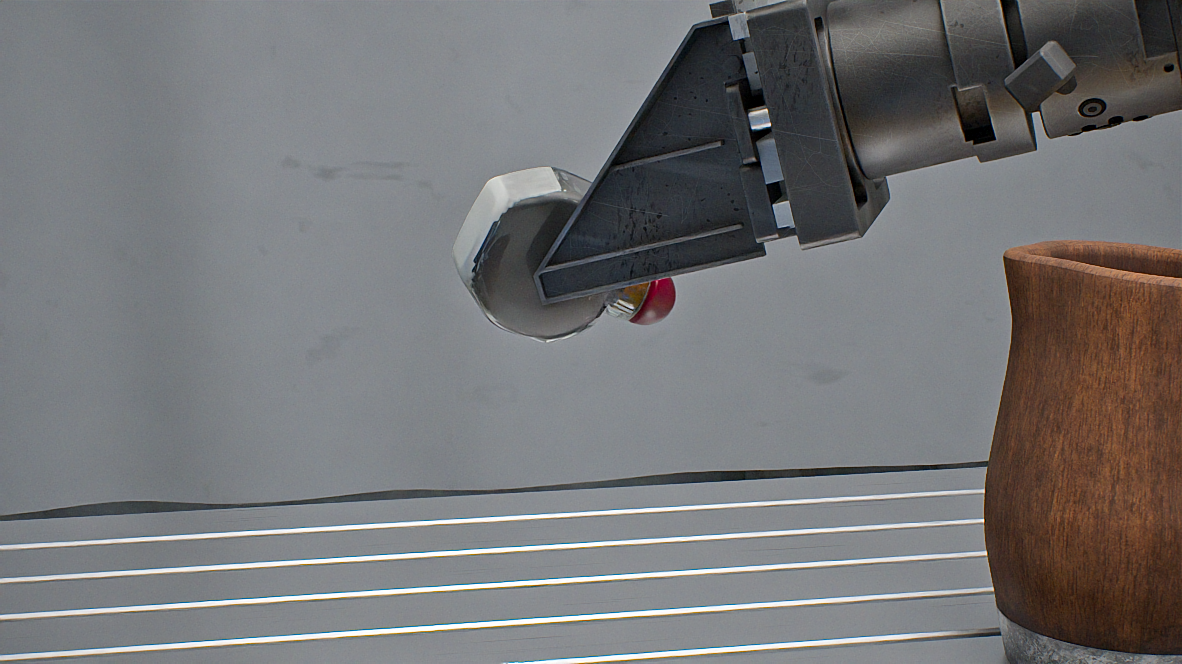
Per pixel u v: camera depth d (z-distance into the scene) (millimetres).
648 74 1212
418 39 1171
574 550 1111
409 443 1216
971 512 1188
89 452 1180
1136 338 877
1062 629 908
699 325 1249
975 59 647
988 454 1299
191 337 1169
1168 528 878
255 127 1155
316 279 1183
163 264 1162
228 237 1160
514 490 1845
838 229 645
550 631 989
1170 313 872
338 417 1200
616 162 686
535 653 960
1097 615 895
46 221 1149
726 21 671
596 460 1241
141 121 1147
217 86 1144
